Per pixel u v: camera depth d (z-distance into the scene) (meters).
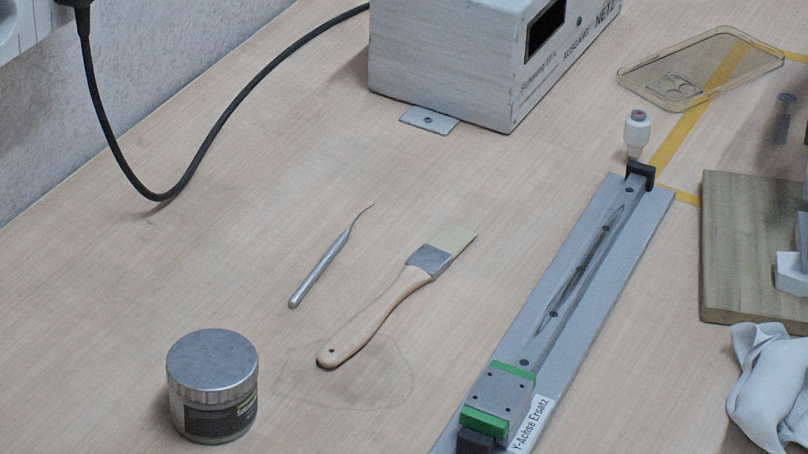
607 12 1.550
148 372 1.119
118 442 1.058
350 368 1.121
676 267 1.223
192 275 1.217
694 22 1.576
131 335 1.155
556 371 1.106
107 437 1.062
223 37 1.520
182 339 1.075
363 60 1.512
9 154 1.267
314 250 1.244
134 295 1.196
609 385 1.105
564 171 1.341
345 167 1.348
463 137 1.389
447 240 1.242
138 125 1.410
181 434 1.062
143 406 1.088
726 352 1.136
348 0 1.622
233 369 1.048
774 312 1.150
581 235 1.247
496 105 1.380
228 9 1.514
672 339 1.148
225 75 1.488
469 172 1.340
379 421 1.074
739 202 1.272
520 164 1.351
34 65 1.266
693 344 1.143
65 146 1.333
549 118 1.417
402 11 1.394
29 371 1.121
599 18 1.531
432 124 1.403
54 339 1.152
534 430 1.054
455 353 1.135
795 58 1.510
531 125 1.406
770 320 1.149
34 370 1.122
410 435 1.062
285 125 1.409
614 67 1.497
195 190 1.319
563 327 1.143
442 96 1.409
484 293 1.196
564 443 1.055
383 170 1.344
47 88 1.289
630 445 1.053
